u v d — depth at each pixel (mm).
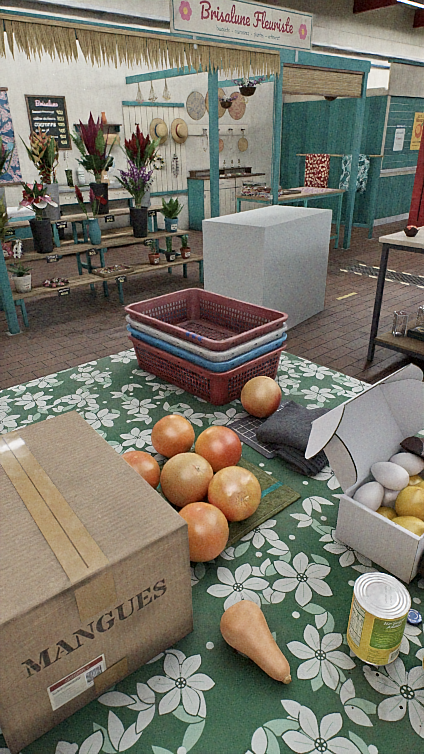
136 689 656
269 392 1219
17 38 3375
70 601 556
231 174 8324
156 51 4066
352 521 852
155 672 677
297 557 857
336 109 8303
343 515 864
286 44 4962
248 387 1239
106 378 1508
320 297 4392
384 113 7711
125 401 1375
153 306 1569
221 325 1616
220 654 699
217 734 605
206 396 1386
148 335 1438
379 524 808
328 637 720
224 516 847
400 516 832
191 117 7866
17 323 4047
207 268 3850
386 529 800
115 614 610
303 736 602
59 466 747
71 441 808
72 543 603
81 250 4632
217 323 1624
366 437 933
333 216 9005
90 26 3656
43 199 4259
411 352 3198
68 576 558
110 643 624
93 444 799
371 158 8104
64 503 669
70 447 792
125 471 733
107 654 628
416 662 684
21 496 684
